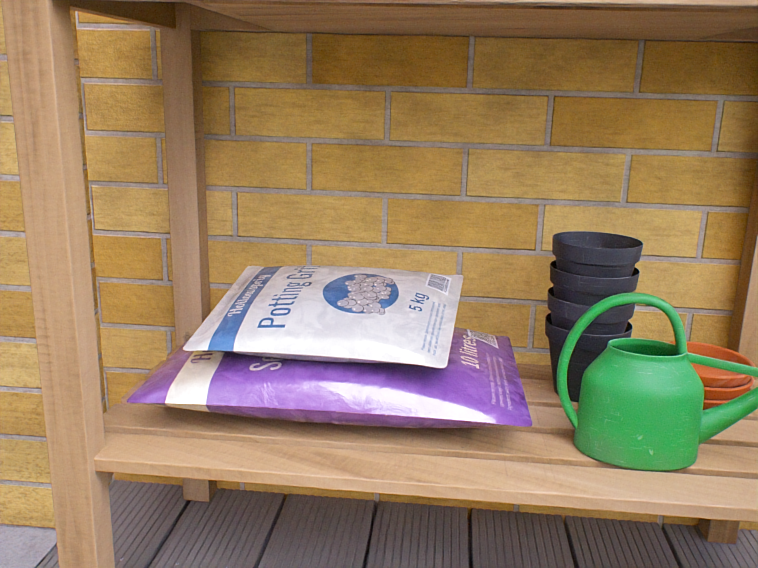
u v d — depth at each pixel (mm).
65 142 674
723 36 909
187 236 1050
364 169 1043
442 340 808
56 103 656
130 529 1085
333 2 638
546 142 1008
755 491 732
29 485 1061
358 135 1032
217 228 1088
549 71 984
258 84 1027
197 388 794
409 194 1046
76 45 1035
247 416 809
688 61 963
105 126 1065
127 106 1054
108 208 1097
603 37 917
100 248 1115
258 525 1104
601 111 991
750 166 990
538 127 1004
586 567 1029
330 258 1083
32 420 1033
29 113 660
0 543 1045
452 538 1085
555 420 878
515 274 1061
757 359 1013
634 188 1012
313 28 900
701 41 955
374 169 1042
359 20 774
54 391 732
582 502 718
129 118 1059
